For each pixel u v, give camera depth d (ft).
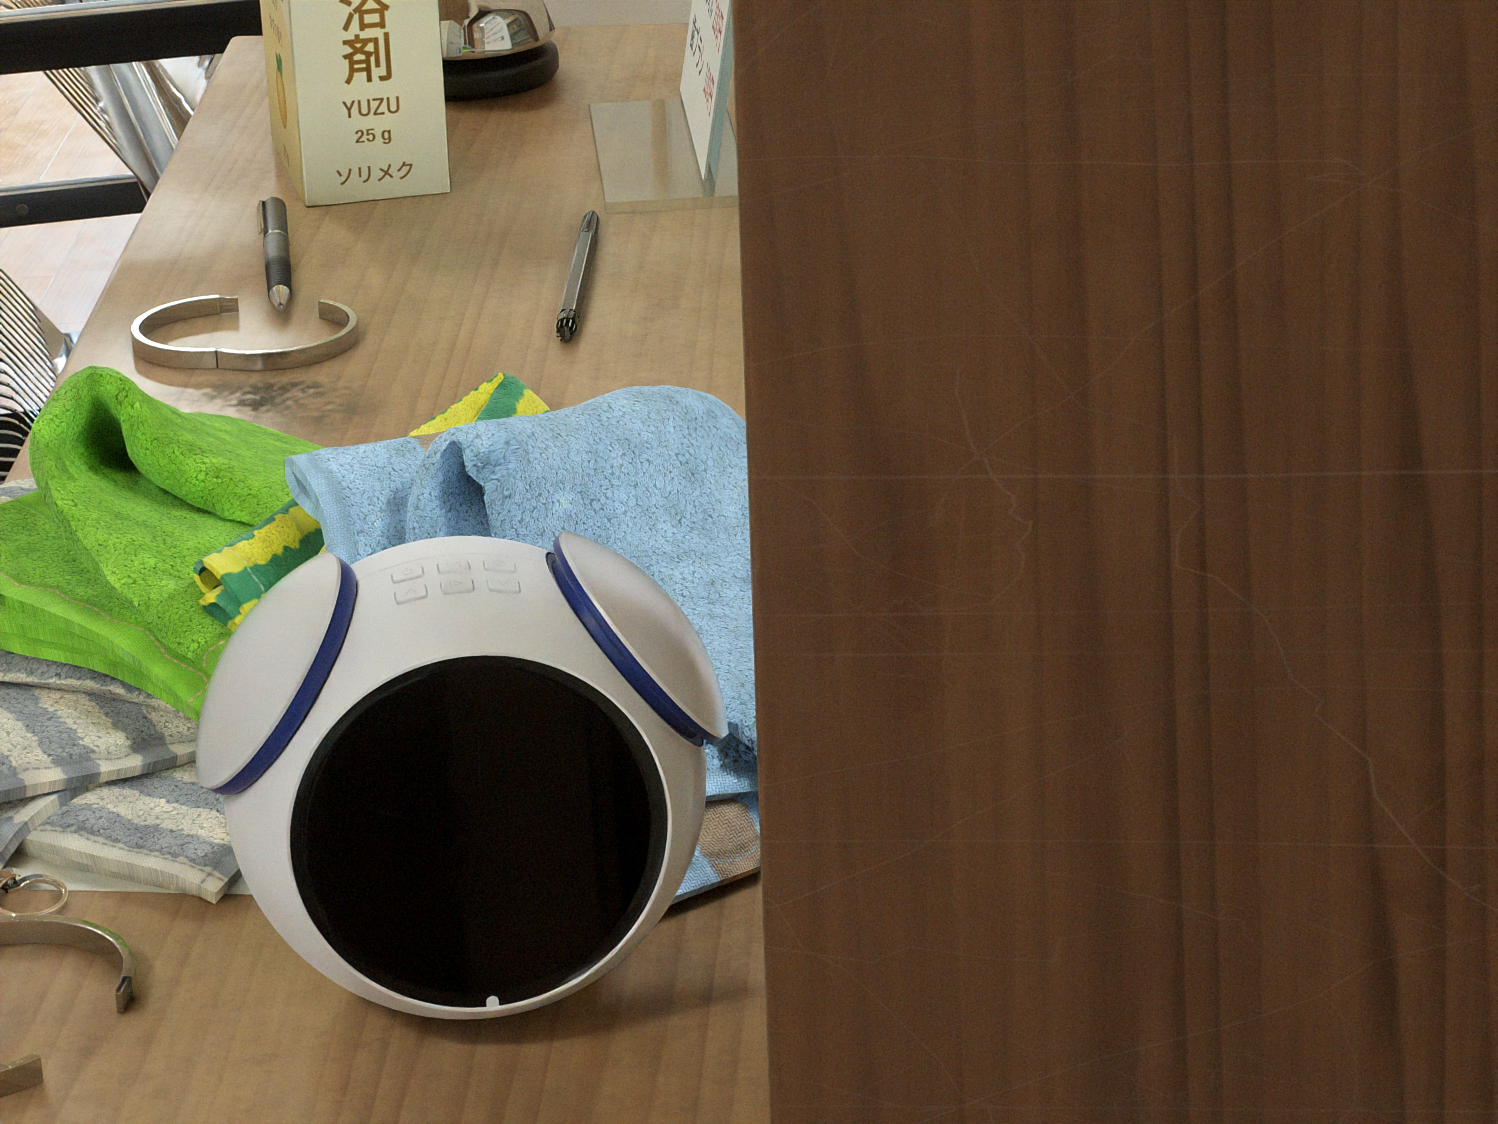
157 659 3.293
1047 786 2.320
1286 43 2.138
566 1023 2.952
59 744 3.280
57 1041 2.951
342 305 4.541
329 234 4.887
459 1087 2.866
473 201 5.002
